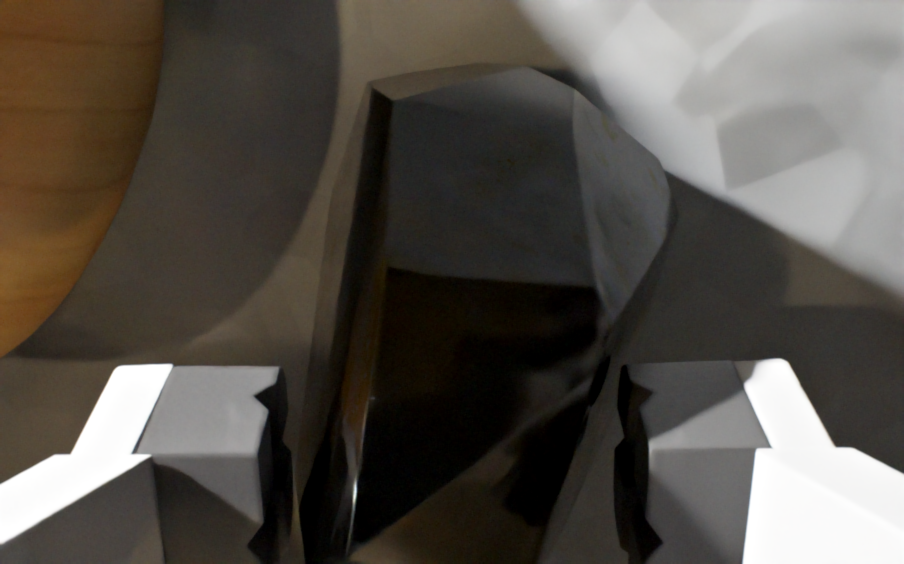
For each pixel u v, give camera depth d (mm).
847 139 137
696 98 139
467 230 96
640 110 141
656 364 107
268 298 158
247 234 155
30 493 88
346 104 147
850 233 141
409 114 104
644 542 100
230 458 94
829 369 147
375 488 83
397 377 87
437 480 85
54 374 168
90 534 89
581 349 94
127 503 92
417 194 97
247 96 149
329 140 149
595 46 139
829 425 149
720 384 103
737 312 147
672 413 99
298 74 147
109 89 113
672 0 136
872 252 141
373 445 85
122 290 162
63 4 107
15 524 84
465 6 141
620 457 112
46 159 111
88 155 114
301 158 151
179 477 95
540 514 97
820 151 138
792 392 101
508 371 91
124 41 114
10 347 126
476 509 90
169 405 100
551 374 92
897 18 132
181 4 147
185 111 152
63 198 114
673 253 146
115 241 159
